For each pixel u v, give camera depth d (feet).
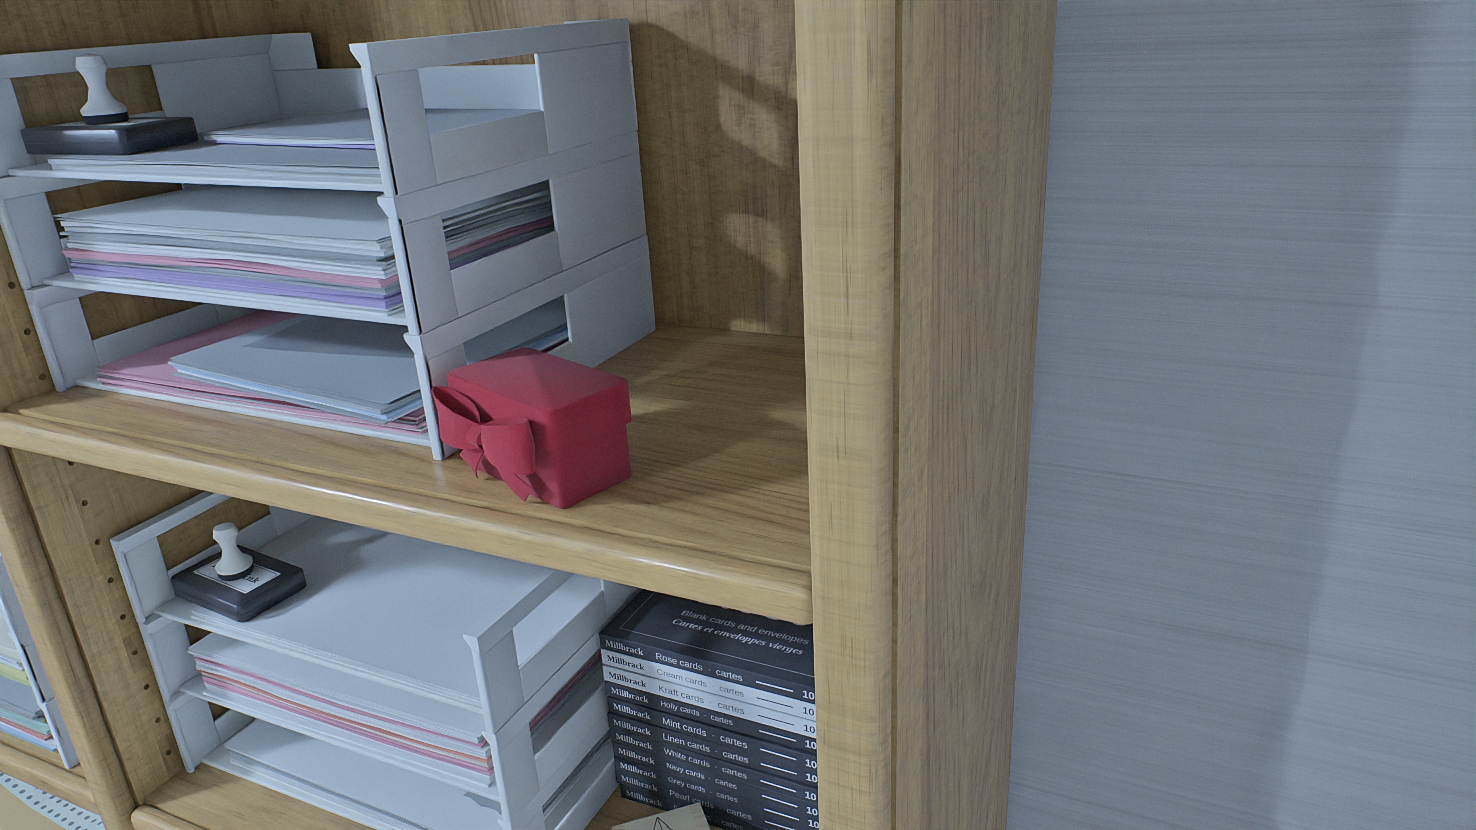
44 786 2.715
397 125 1.623
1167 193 1.986
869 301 1.147
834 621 1.331
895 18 1.082
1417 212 1.821
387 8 2.515
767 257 2.318
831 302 1.164
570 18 2.310
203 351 2.182
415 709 2.261
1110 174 2.018
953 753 1.854
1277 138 1.872
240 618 2.409
